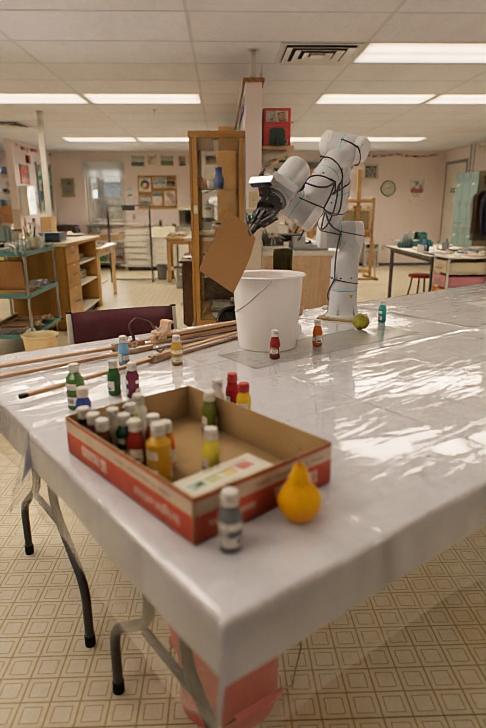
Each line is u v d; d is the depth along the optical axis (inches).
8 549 82.44
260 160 163.57
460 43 153.27
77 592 73.16
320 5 123.87
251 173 164.50
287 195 73.16
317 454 39.09
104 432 42.11
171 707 56.27
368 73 187.33
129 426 41.88
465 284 207.31
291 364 71.57
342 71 184.23
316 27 139.04
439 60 171.60
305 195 80.30
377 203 461.13
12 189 367.18
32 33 142.83
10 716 55.35
